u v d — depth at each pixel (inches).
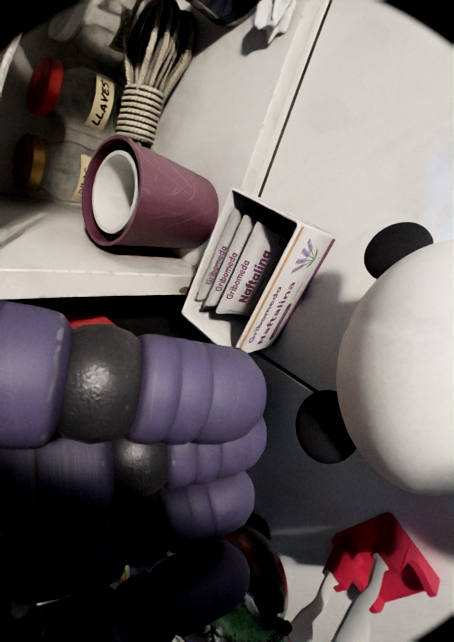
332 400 6.37
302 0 8.24
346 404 5.44
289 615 11.87
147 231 9.15
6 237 7.91
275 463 11.59
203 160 11.28
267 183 10.62
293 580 11.59
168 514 1.98
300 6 8.32
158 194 8.65
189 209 9.82
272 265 9.22
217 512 2.09
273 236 8.81
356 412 5.13
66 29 9.51
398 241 6.44
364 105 8.41
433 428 4.11
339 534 10.12
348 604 10.21
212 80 10.66
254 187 10.94
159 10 9.23
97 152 9.23
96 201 9.85
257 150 10.08
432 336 4.22
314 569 10.97
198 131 11.29
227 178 10.73
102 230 10.15
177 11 9.78
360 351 5.12
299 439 6.62
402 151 8.00
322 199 9.54
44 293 7.07
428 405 4.13
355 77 8.42
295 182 10.00
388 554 7.86
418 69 7.36
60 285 7.29
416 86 7.49
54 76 10.05
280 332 10.62
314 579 11.00
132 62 11.14
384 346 4.69
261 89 9.55
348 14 8.14
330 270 9.64
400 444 4.47
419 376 4.22
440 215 7.67
